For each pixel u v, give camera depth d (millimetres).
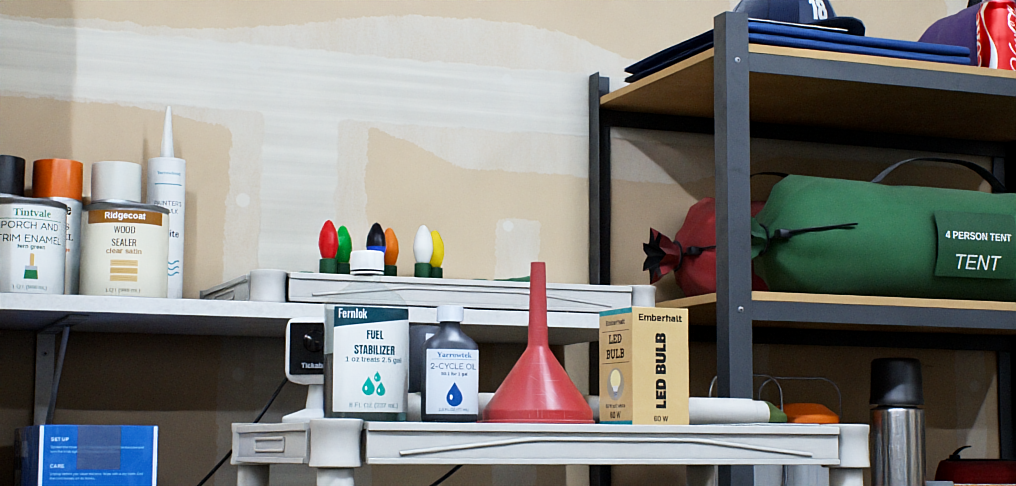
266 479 1745
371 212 2547
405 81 2589
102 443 1979
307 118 2527
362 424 1485
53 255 2117
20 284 2087
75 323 2152
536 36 2676
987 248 2444
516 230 2628
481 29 2643
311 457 1478
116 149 2420
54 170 2286
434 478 2538
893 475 2420
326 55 2548
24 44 2389
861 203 2398
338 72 2552
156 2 2463
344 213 2532
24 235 2095
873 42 2448
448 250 2585
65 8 2415
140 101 2440
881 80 2380
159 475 2394
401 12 2598
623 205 2699
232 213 2471
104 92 2423
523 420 1559
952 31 2698
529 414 1560
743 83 2296
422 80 2599
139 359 2401
